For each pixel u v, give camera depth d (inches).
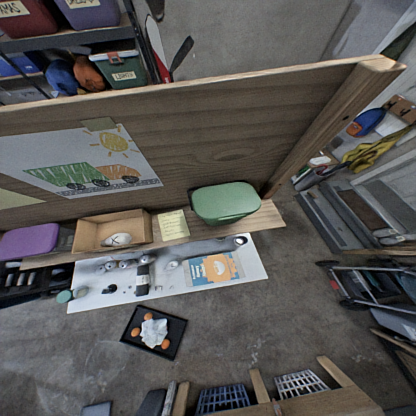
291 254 65.92
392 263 58.69
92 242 18.48
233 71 63.61
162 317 57.16
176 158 10.78
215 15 47.66
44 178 10.50
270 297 58.55
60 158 8.97
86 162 9.65
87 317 58.73
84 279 33.85
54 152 8.47
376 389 45.50
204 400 43.57
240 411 37.02
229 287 61.03
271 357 50.24
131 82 48.22
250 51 57.98
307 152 10.89
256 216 19.51
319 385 42.09
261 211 19.82
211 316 56.65
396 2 40.88
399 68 5.99
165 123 7.85
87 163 9.75
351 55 53.60
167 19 46.85
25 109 6.15
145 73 52.71
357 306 51.77
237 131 9.22
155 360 51.50
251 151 11.43
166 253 35.67
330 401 35.89
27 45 35.95
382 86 6.63
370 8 45.90
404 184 51.80
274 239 69.58
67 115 6.65
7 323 59.26
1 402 48.65
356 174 63.09
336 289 54.51
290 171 13.52
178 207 20.84
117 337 55.16
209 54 56.83
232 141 10.01
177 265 32.93
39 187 11.45
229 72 63.73
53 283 61.01
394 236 54.17
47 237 15.58
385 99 47.90
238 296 59.32
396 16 41.54
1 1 30.74
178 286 32.08
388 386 45.66
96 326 57.15
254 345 51.95
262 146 11.06
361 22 48.70
